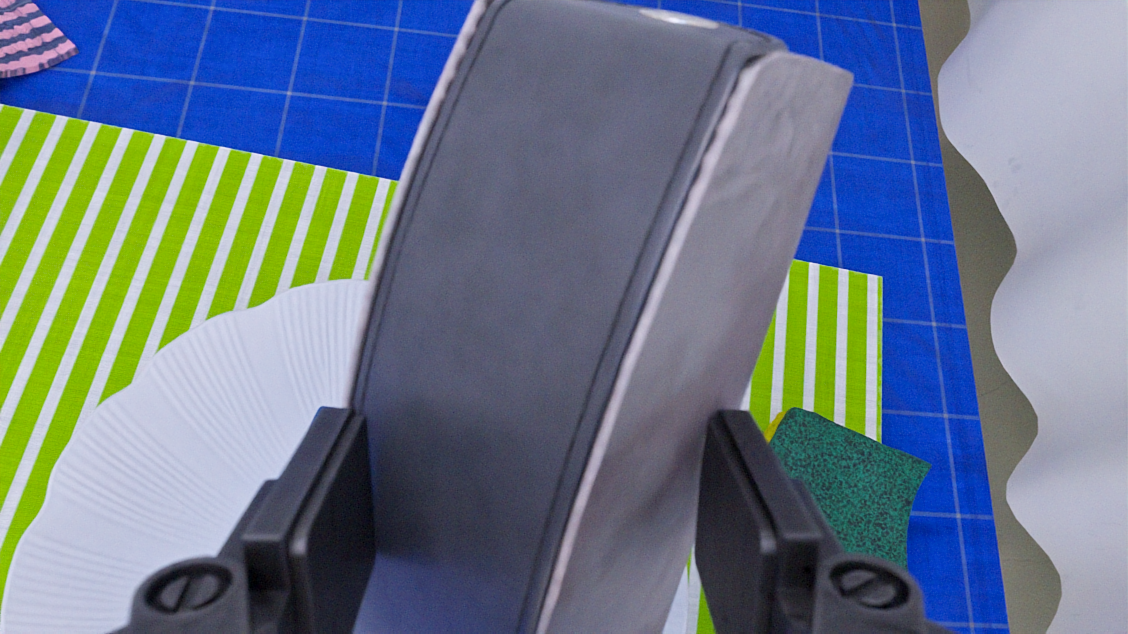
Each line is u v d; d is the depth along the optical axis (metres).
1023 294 0.370
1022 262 0.394
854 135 0.422
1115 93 0.340
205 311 0.339
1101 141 0.350
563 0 0.120
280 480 0.107
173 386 0.291
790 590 0.101
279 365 0.308
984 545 0.351
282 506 0.101
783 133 0.109
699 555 0.139
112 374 0.325
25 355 0.323
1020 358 0.372
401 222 0.129
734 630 0.114
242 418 0.306
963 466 0.363
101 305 0.334
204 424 0.299
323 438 0.119
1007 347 0.379
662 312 0.100
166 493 0.291
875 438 0.359
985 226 0.591
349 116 0.386
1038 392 0.372
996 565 0.349
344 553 0.117
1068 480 0.323
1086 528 0.323
